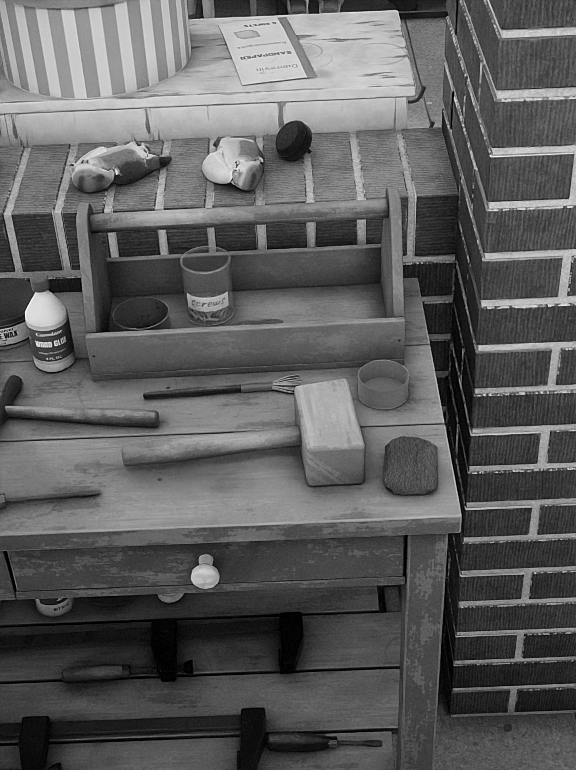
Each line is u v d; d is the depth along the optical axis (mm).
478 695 1996
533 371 1578
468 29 1512
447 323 1796
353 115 1820
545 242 1457
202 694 1849
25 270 1726
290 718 1809
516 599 1857
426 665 1518
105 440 1465
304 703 1829
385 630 1933
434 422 1468
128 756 1768
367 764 1742
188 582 1427
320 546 1393
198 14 4382
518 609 1867
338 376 1545
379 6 4491
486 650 1927
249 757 1729
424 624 1470
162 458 1388
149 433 1472
